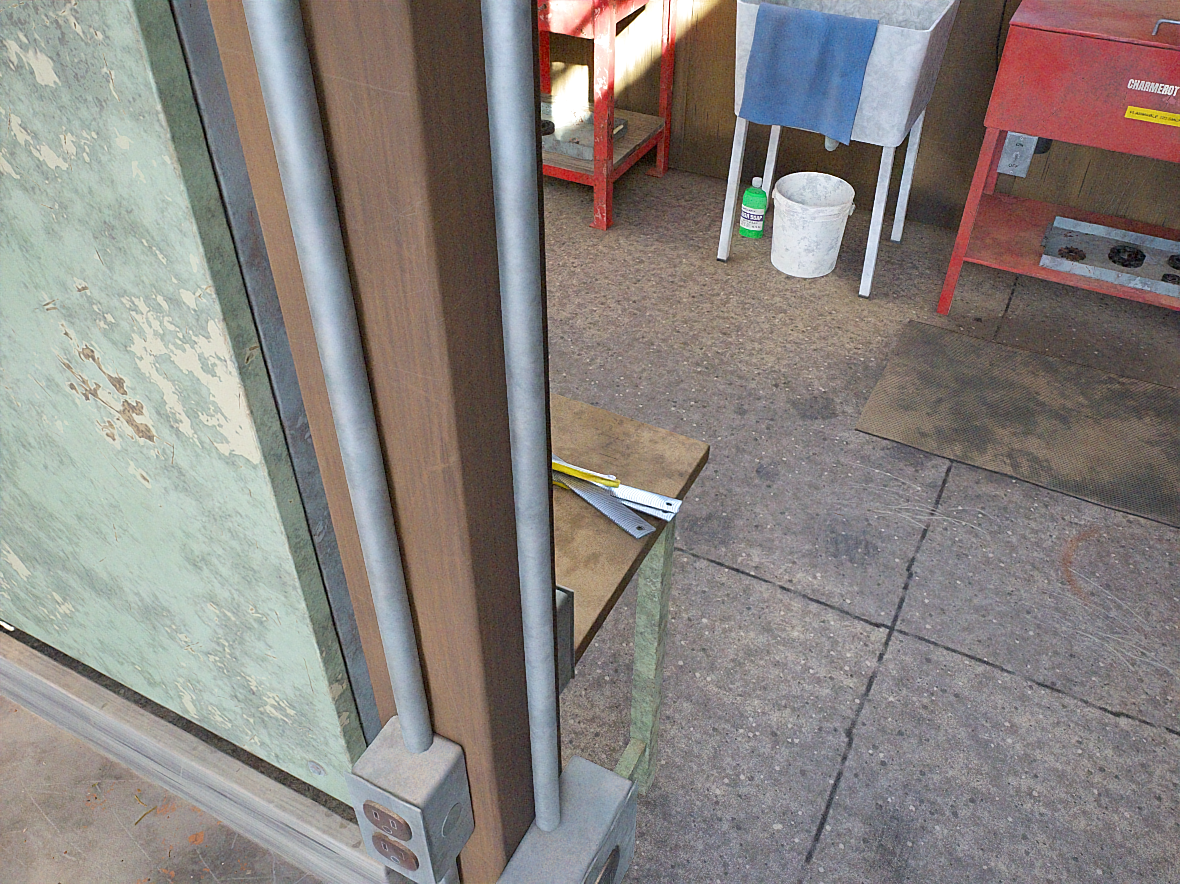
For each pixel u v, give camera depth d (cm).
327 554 63.0
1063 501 249.4
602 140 333.1
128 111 42.4
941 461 260.7
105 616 80.5
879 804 186.3
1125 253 296.6
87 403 60.0
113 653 85.0
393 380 42.5
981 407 276.9
